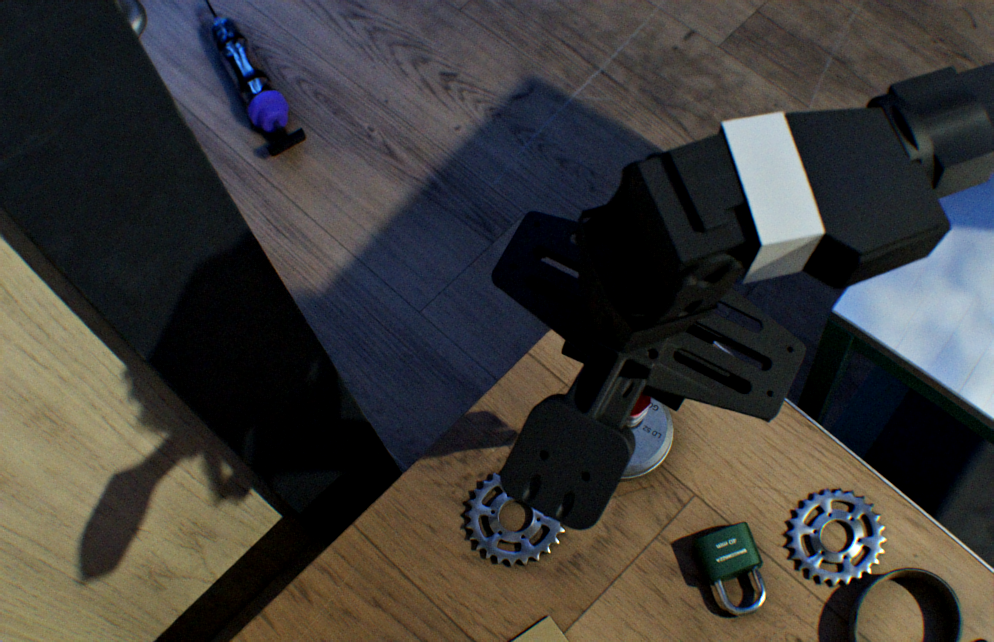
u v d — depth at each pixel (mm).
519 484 489
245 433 740
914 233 417
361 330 1852
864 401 1544
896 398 1540
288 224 1955
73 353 576
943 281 827
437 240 1906
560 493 486
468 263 1880
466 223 1913
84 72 443
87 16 424
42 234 483
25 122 434
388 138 2006
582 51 2039
